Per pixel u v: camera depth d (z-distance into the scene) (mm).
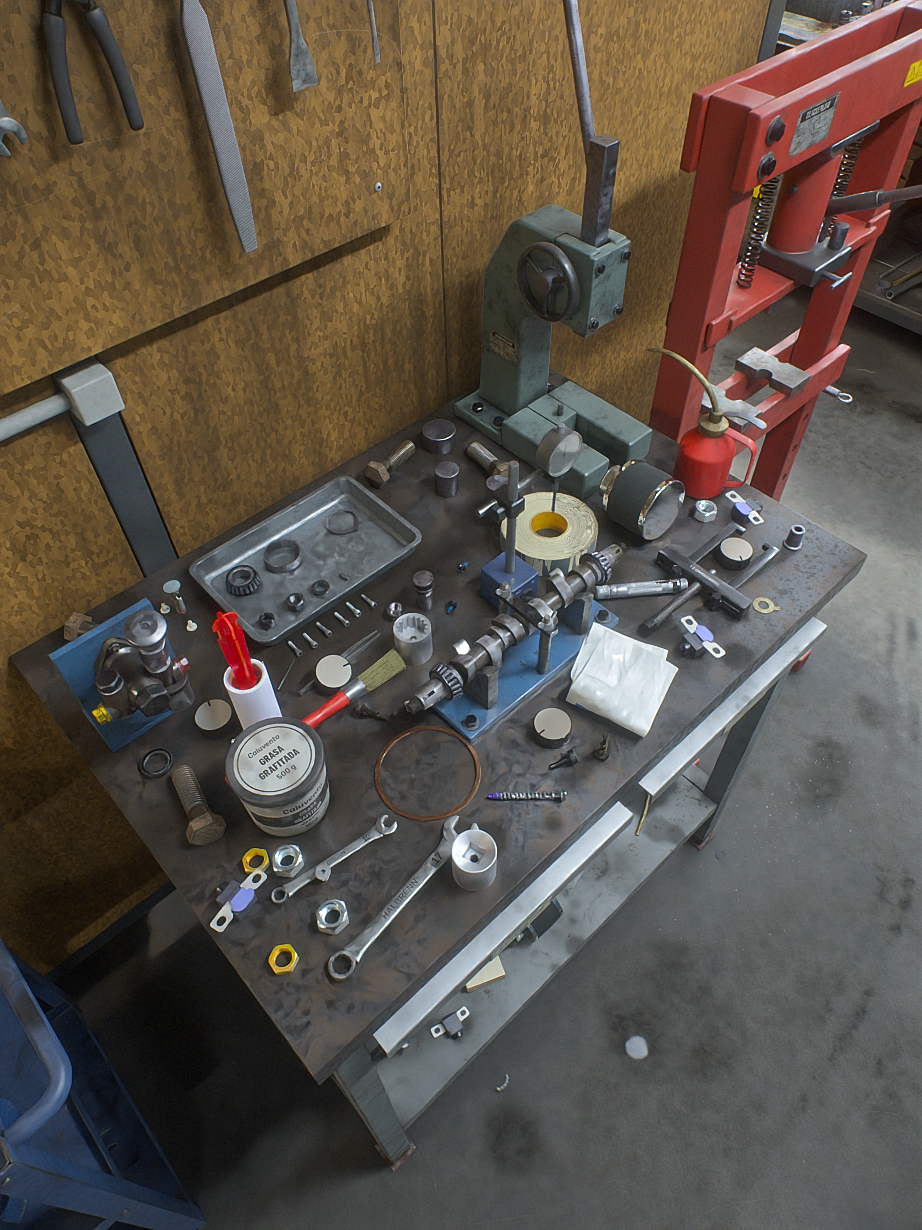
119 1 723
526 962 1509
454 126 1086
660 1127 1518
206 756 984
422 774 965
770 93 1104
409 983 822
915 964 1686
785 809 1900
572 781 956
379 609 1119
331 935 853
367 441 1314
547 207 1109
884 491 2541
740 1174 1472
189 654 1078
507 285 1170
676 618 1101
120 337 897
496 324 1234
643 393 1834
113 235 832
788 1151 1492
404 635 1057
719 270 1151
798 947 1711
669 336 1265
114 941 1742
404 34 965
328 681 1019
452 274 1234
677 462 1229
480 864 851
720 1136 1508
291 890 877
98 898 1516
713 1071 1573
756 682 1142
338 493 1247
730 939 1723
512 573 1085
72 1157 1106
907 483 2561
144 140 801
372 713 1008
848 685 2106
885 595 2286
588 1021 1631
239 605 1126
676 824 1669
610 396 1745
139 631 799
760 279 1297
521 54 1094
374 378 1246
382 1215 1444
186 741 997
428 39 989
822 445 2677
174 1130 1528
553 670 1038
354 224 1020
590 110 1031
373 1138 1515
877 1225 1424
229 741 996
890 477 2579
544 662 1015
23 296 807
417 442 1331
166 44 767
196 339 1005
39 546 1019
